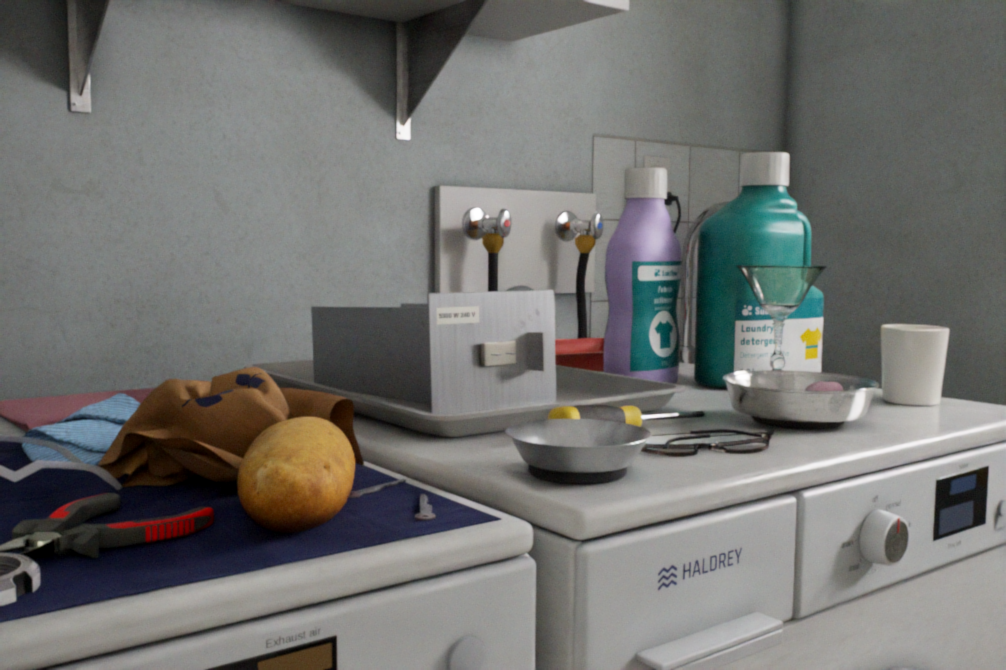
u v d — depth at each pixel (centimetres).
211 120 134.3
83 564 51.9
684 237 193.5
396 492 67.7
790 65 208.5
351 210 148.5
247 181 138.1
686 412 96.2
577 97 174.0
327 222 146.2
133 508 63.1
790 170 210.0
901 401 107.8
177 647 47.7
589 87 175.5
